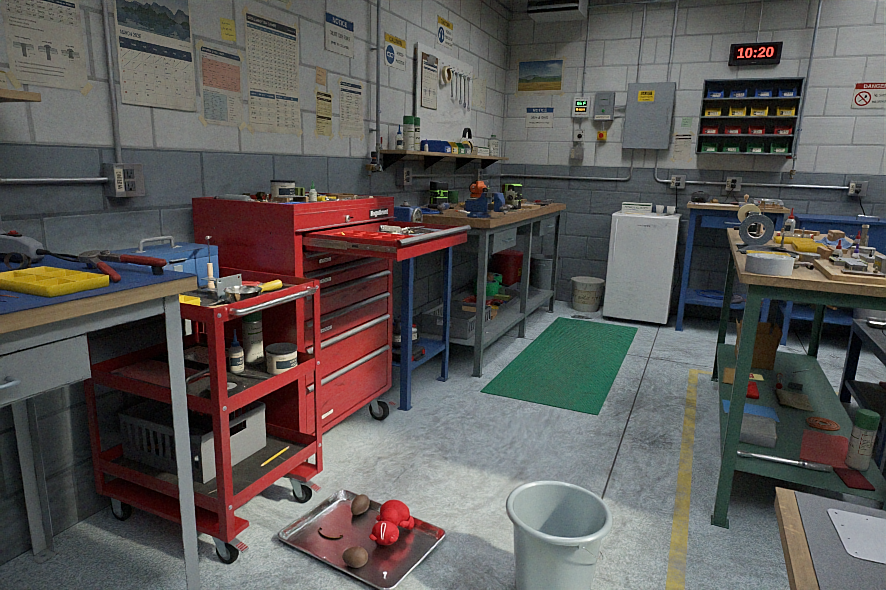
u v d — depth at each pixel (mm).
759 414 2346
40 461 1668
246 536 1840
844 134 4123
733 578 1718
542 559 1496
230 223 2038
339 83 2870
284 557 1748
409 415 2758
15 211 1596
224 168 2261
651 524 1968
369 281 2418
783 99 4133
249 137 2362
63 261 1406
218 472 1591
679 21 4417
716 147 4314
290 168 2617
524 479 2226
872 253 2227
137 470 1831
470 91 4308
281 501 2033
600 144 4827
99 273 1279
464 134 4106
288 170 2606
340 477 2199
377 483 2166
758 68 4263
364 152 3154
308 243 1968
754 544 1878
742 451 1996
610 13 4608
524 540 1524
